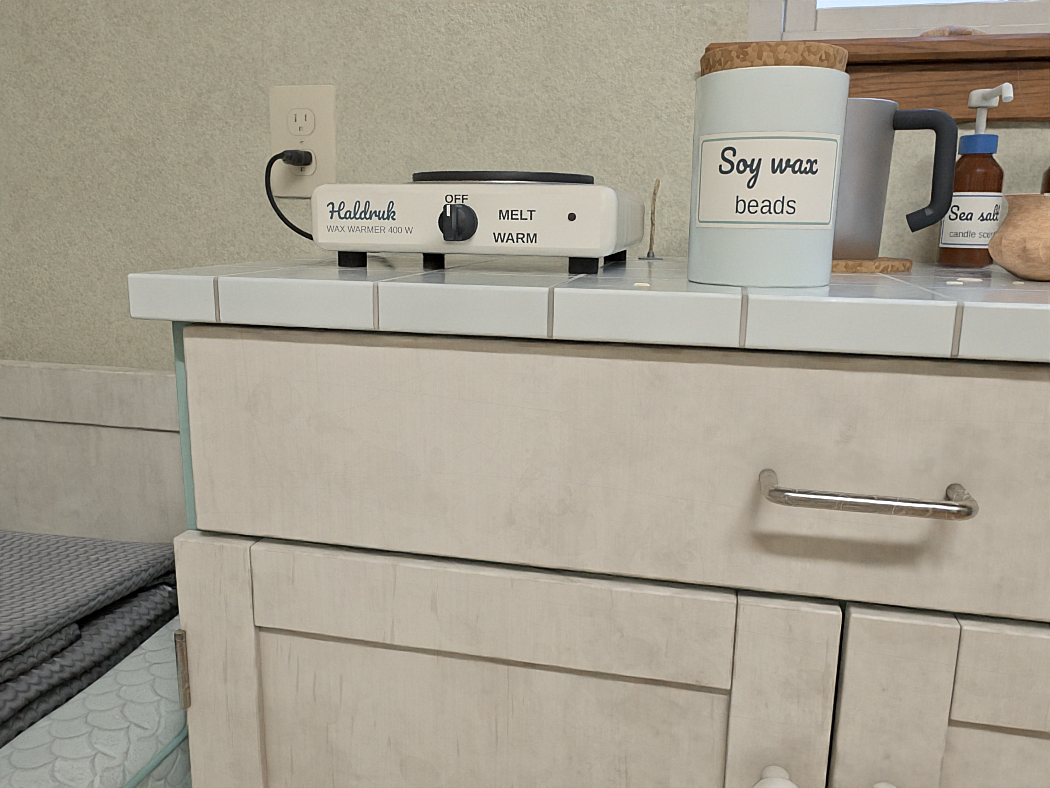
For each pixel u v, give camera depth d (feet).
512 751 1.838
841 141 1.629
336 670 1.902
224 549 1.879
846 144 2.139
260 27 3.089
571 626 1.721
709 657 1.666
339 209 1.982
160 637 2.593
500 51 2.910
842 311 1.447
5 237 3.522
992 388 1.453
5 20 3.322
